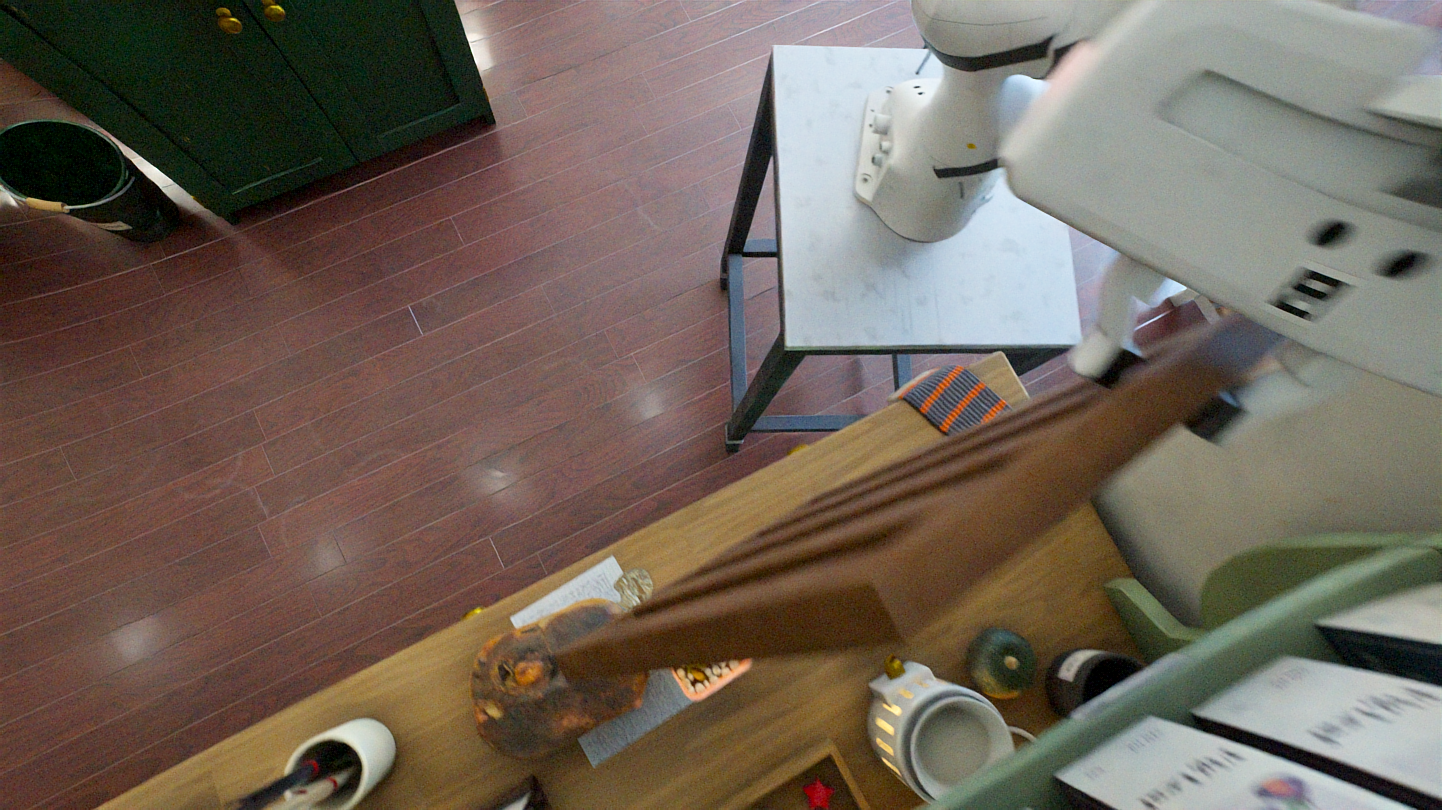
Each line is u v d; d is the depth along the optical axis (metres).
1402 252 0.246
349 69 1.486
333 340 1.731
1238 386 0.299
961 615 0.868
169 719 1.560
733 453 1.756
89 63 1.283
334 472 1.676
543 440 1.726
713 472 1.743
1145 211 0.253
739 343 1.593
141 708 1.561
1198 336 0.302
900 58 1.050
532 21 1.925
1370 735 0.409
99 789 1.534
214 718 1.565
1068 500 0.229
